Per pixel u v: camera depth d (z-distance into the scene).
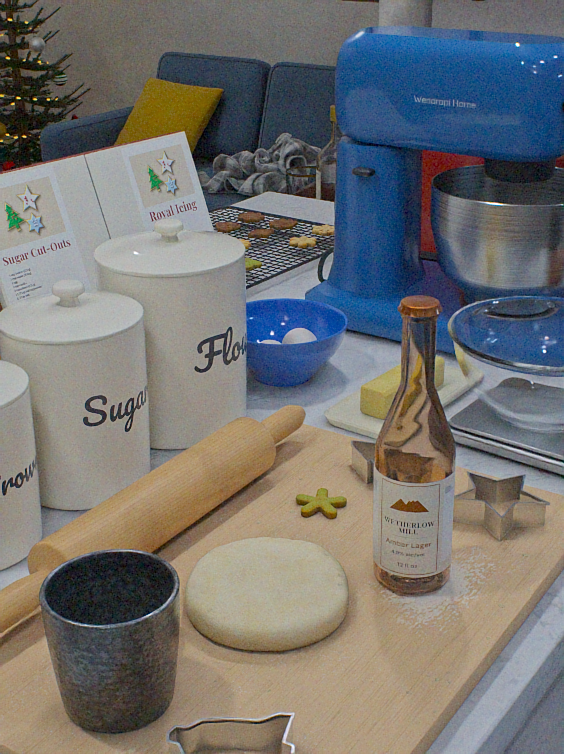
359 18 4.323
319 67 4.195
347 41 1.353
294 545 0.885
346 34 4.378
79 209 1.264
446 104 1.285
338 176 1.416
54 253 1.233
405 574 0.852
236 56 4.708
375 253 1.419
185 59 4.514
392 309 1.381
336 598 0.823
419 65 1.291
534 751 0.945
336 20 4.382
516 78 1.229
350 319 1.405
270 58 4.615
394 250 1.424
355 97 1.350
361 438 1.152
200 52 4.808
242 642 0.797
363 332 1.408
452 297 1.420
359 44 1.333
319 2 4.398
